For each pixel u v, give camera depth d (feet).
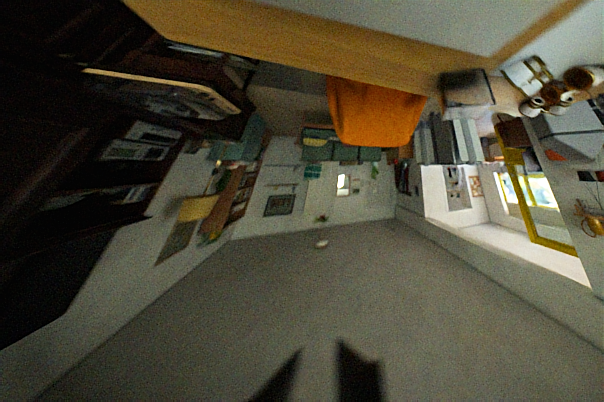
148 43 2.499
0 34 1.707
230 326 5.099
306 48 0.756
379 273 7.675
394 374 3.921
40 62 1.967
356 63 0.864
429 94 1.226
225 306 5.833
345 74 0.966
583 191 5.429
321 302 6.014
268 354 4.336
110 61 2.584
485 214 15.040
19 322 2.469
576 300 4.983
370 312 5.602
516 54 0.792
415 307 5.806
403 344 4.588
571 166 5.784
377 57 0.817
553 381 3.797
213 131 5.163
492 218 14.802
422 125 9.128
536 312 5.614
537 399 3.501
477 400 3.484
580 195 5.475
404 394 3.575
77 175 3.474
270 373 3.935
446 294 6.407
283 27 0.643
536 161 7.080
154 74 2.268
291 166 14.425
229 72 5.042
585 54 0.790
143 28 2.919
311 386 3.703
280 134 14.400
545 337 4.785
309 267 8.127
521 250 9.848
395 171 17.616
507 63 0.861
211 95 2.654
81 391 3.613
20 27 1.818
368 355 4.317
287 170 14.182
